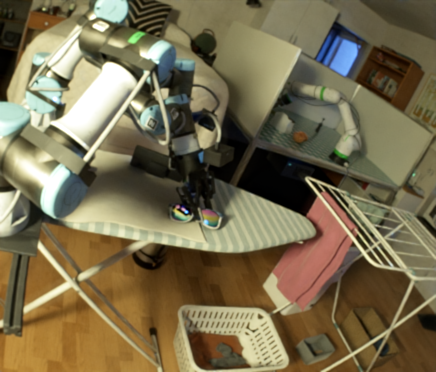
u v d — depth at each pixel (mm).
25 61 1476
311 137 3052
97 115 453
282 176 3383
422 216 3452
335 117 3976
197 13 3423
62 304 1422
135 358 1374
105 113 462
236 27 2827
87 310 1469
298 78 3511
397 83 3786
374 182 2940
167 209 853
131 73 470
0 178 448
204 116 800
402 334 2348
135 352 1401
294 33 3516
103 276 1696
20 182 408
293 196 3078
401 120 3196
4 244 479
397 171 3176
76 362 1212
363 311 2185
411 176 3407
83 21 610
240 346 1674
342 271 1803
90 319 1435
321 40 3641
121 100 478
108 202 769
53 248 1676
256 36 2460
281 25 3419
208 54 3759
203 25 3529
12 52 3950
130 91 486
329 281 1980
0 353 1041
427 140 2883
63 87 681
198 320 1564
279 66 2108
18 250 486
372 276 2954
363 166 3076
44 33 1487
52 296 990
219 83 1971
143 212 799
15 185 420
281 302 2052
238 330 1706
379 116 3474
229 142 3551
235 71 2671
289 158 3371
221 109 1976
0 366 995
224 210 971
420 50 3538
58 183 399
